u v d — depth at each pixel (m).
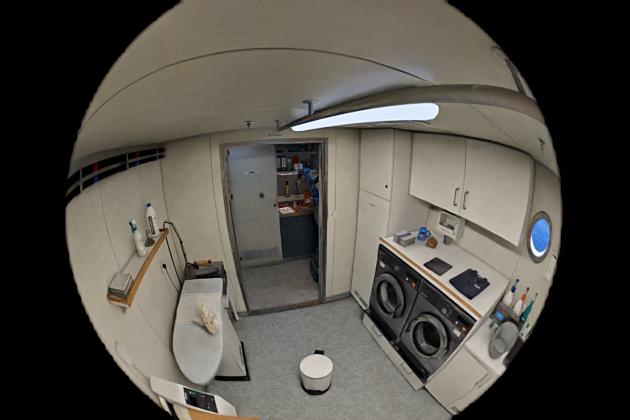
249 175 2.975
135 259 0.870
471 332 0.793
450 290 1.052
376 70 0.293
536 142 0.258
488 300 0.863
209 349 0.948
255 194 3.091
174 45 0.114
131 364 0.303
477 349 0.716
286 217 3.362
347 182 2.214
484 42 0.056
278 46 0.203
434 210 1.916
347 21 0.134
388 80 0.342
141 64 0.107
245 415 0.937
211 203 1.837
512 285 0.897
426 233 1.929
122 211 0.832
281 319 2.350
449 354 0.913
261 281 3.092
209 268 1.749
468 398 0.399
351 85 0.419
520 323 0.527
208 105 0.517
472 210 1.141
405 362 1.358
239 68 0.268
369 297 2.233
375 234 2.047
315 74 0.344
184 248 1.862
